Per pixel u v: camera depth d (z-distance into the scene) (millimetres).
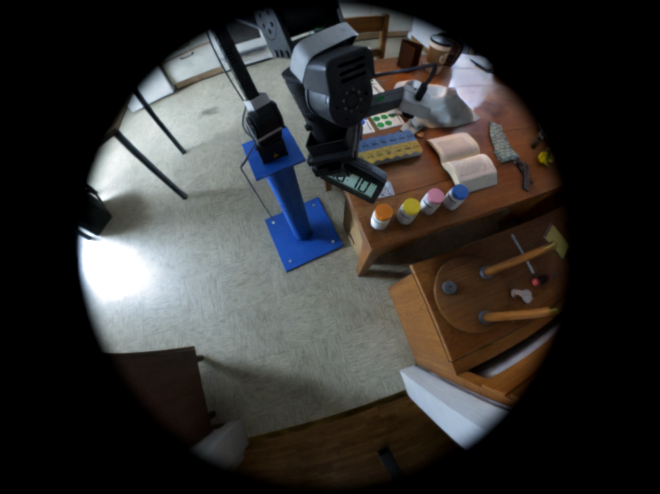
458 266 804
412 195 606
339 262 1324
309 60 183
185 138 1757
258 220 1447
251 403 1088
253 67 2061
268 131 575
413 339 1057
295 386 1110
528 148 653
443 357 765
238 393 1106
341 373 1123
